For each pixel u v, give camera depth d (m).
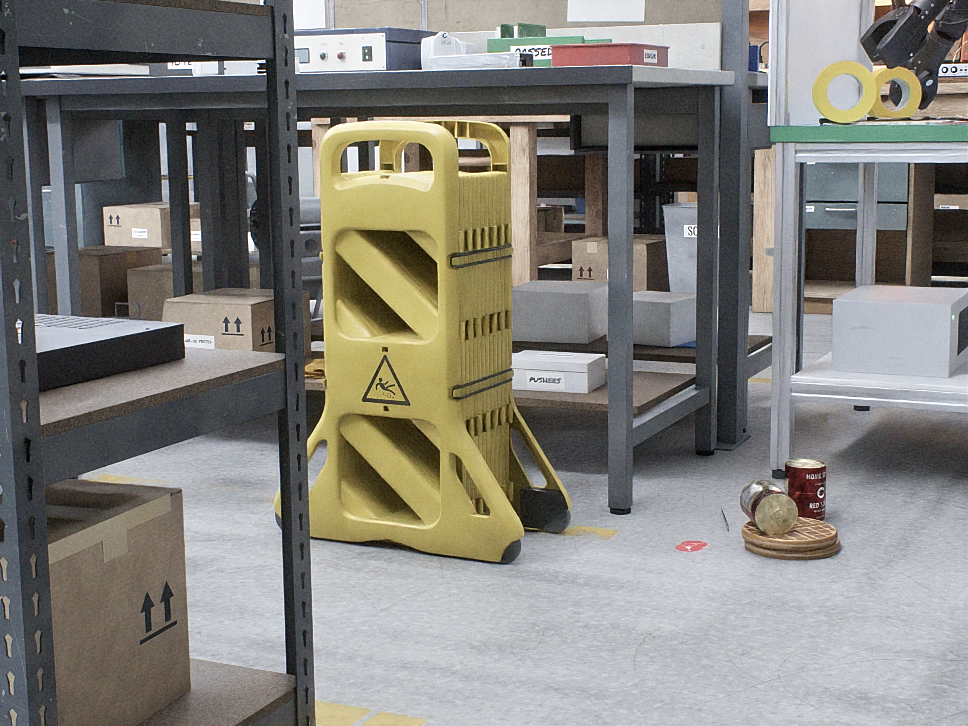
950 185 6.947
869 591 2.621
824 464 3.075
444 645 2.380
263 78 3.277
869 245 4.105
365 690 2.198
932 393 3.251
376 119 6.799
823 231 6.564
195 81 3.351
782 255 3.354
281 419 1.939
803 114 3.560
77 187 7.551
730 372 3.742
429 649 2.363
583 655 2.328
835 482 3.387
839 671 2.250
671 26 3.660
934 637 2.390
